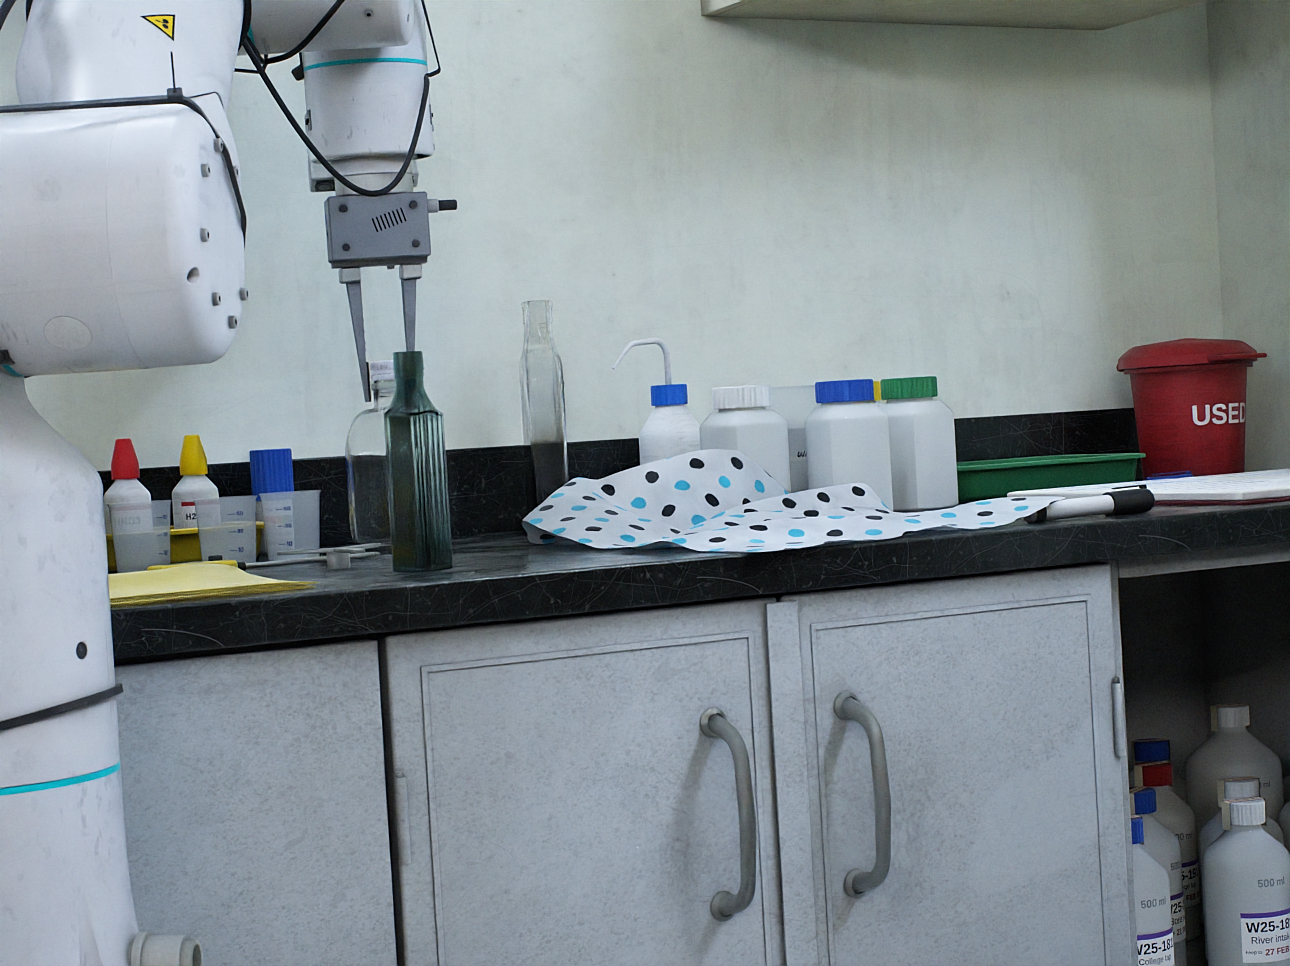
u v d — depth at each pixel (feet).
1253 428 8.371
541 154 7.194
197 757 4.695
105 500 6.177
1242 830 6.480
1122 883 5.805
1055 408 8.121
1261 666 8.087
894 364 7.805
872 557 5.410
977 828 5.598
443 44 7.042
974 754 5.595
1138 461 8.213
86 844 3.442
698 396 7.451
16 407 3.488
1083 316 8.181
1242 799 6.528
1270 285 8.249
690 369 7.437
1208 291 8.449
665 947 5.196
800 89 7.637
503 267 7.132
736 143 7.522
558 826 5.073
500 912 5.007
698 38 7.458
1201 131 8.438
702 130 7.463
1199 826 7.345
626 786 5.152
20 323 3.369
